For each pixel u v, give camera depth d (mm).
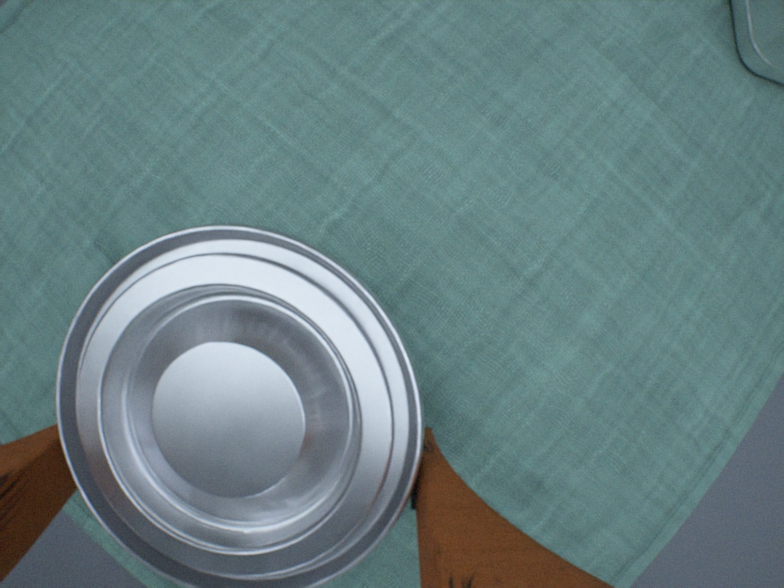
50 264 150
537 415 158
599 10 165
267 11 158
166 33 155
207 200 154
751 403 163
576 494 157
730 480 162
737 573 161
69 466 75
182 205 154
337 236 156
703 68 167
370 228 157
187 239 81
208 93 156
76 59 153
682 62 166
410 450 82
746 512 162
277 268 79
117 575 148
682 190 164
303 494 85
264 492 80
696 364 162
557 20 164
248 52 157
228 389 80
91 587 147
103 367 77
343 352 79
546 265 160
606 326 160
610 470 158
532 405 158
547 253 160
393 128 158
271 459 80
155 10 155
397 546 153
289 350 84
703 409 161
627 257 161
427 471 84
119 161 153
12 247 149
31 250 150
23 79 151
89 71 153
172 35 156
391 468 84
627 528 158
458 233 158
